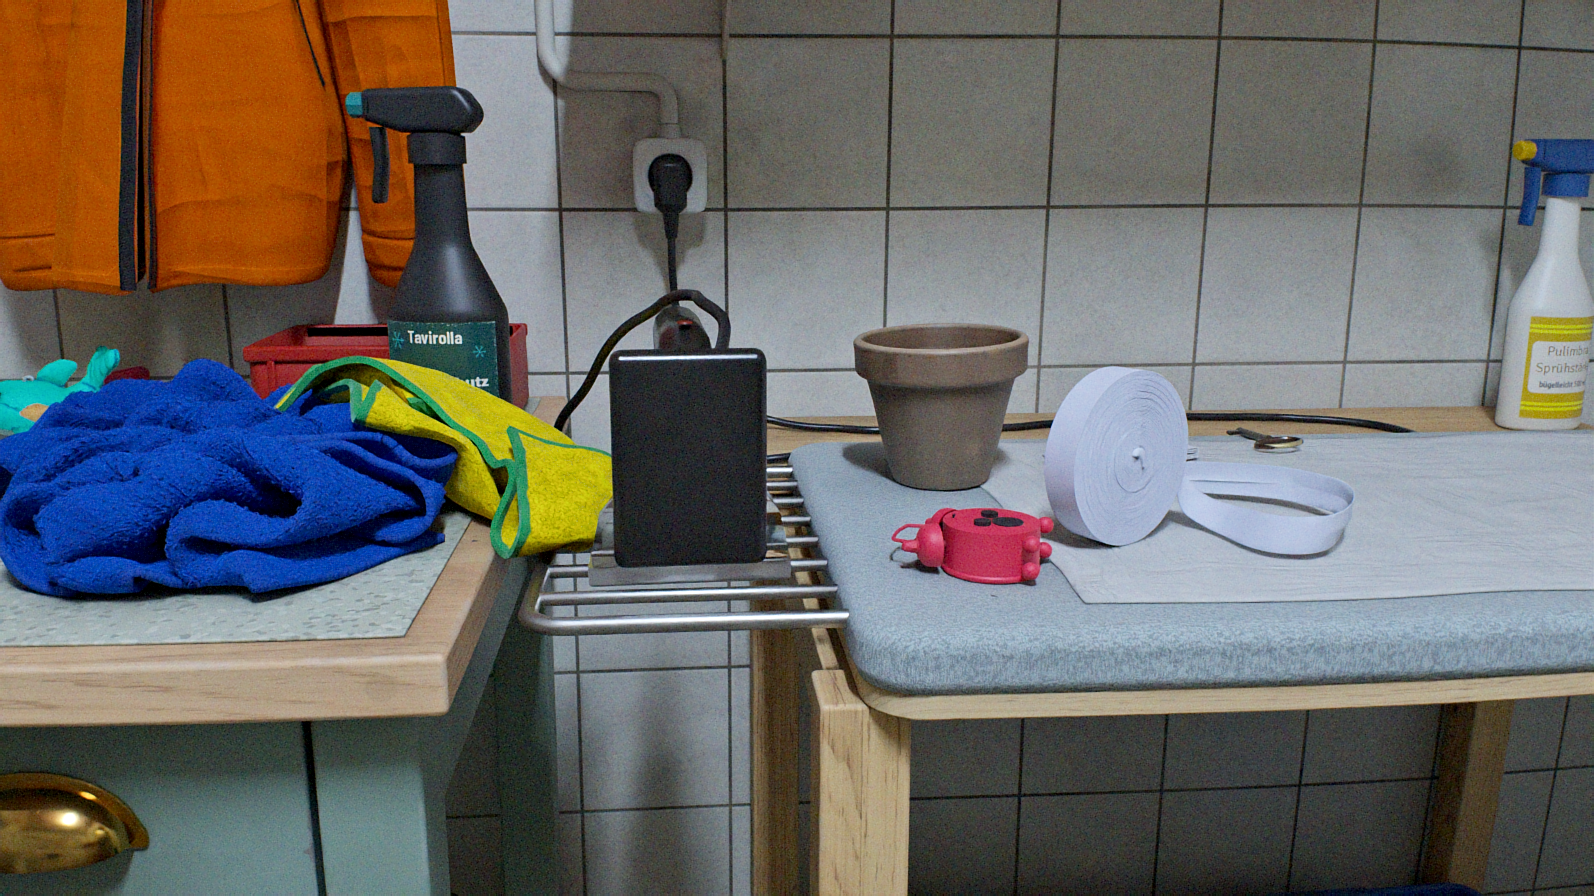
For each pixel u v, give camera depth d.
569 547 0.707
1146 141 1.131
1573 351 1.067
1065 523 0.678
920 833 1.274
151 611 0.587
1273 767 1.286
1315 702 0.585
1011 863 1.290
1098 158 1.131
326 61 1.022
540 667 1.126
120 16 0.878
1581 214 1.176
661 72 1.087
